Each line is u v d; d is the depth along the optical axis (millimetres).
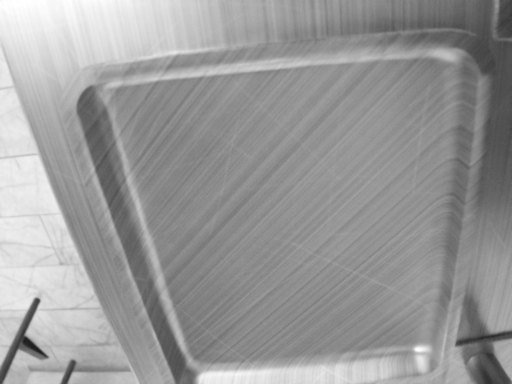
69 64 182
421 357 267
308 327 258
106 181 193
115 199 200
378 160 205
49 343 1411
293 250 229
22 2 169
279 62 166
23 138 1047
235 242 226
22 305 1323
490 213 226
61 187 211
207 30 178
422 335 264
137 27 176
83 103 176
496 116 200
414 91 190
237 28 178
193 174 206
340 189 212
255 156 203
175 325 253
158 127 194
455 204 208
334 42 162
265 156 203
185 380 264
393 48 164
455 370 283
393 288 245
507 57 186
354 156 204
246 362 271
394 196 215
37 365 1472
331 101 191
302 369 269
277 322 255
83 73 164
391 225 224
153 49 181
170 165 204
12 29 174
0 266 1244
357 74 186
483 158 187
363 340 265
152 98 188
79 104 172
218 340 261
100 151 189
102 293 245
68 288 1288
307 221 221
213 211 216
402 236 227
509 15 174
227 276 237
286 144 200
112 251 205
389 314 255
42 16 172
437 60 183
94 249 230
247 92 188
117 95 187
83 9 172
